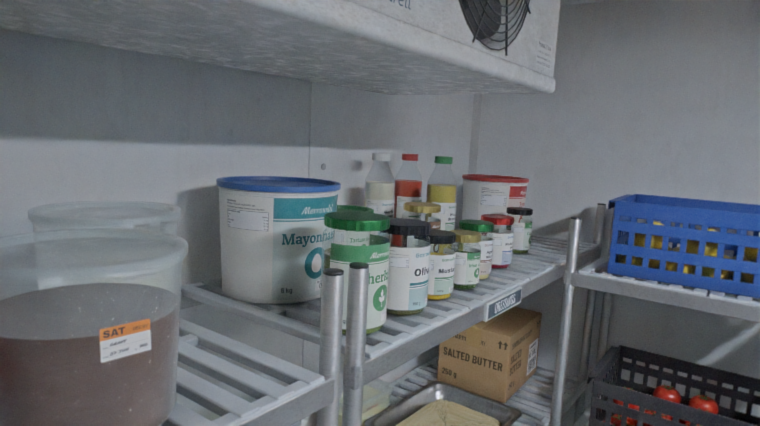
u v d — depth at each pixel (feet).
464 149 6.190
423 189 5.564
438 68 2.545
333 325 2.084
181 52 2.461
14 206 2.556
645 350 5.396
